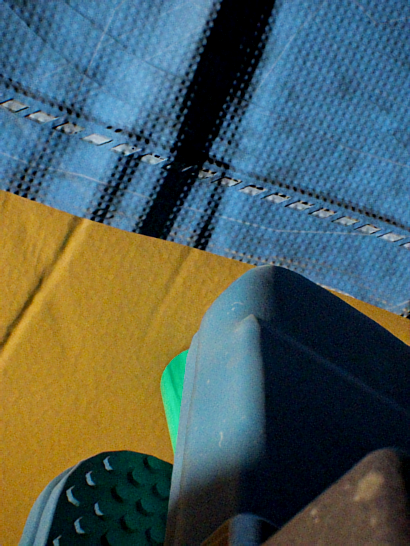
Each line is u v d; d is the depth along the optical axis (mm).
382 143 125
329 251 130
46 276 131
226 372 80
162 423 145
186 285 135
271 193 125
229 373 80
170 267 133
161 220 123
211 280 135
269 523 60
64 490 111
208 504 67
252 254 128
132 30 112
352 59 119
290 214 127
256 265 129
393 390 97
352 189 127
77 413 142
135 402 142
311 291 103
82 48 112
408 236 131
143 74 114
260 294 94
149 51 113
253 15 114
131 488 119
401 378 101
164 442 146
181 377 132
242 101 119
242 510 63
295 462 70
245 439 69
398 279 133
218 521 64
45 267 130
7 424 142
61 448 144
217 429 74
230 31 114
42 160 117
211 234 126
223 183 123
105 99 115
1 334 135
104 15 111
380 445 81
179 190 122
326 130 122
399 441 84
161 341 138
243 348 81
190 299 136
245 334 83
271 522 61
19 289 132
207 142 120
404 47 120
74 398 141
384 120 123
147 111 116
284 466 69
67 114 115
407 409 96
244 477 66
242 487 65
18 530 150
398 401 96
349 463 75
